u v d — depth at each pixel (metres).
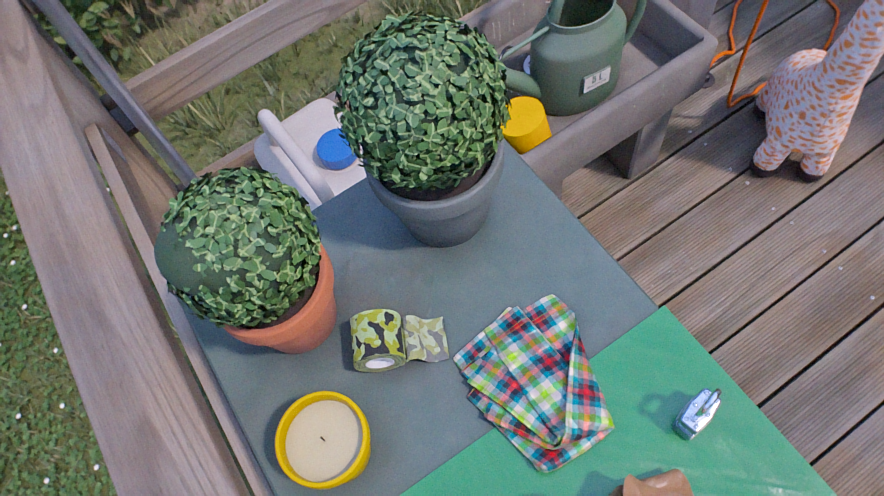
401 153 0.552
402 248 0.761
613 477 0.619
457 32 0.567
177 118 2.519
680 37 1.329
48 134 0.695
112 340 0.571
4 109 0.723
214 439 0.525
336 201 0.802
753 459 0.610
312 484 0.577
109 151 0.999
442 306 0.722
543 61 1.237
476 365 0.680
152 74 1.054
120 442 0.527
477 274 0.734
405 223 0.714
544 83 1.288
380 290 0.740
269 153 1.182
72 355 0.569
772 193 1.557
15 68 0.752
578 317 0.697
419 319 0.707
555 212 0.758
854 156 1.575
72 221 0.637
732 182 1.583
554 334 0.689
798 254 1.479
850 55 1.188
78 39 0.880
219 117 2.463
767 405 1.339
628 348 0.674
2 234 2.412
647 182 1.612
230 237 0.513
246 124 2.473
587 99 1.326
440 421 0.665
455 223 0.683
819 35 1.757
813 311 1.416
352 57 0.576
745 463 0.609
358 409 0.604
